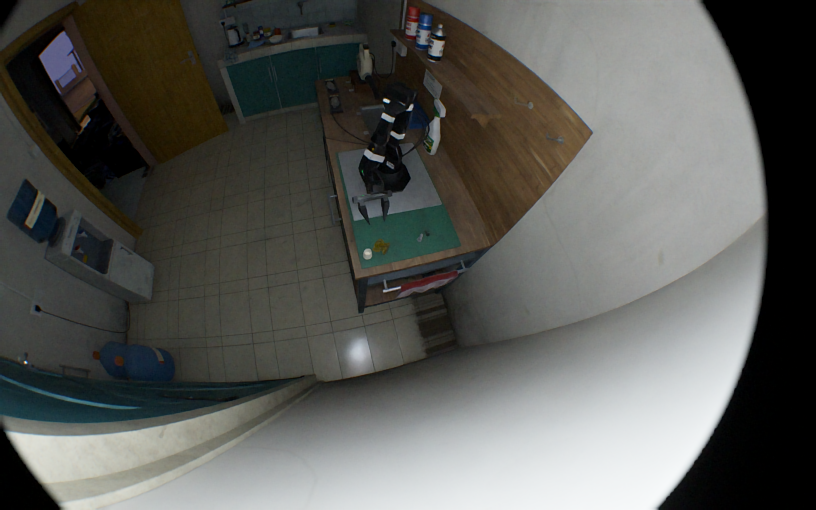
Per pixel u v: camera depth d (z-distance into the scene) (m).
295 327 1.593
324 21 2.260
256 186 2.180
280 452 0.271
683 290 0.156
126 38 1.100
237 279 1.747
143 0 0.933
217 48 2.165
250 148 2.437
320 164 2.303
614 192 0.393
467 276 1.295
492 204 0.943
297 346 1.527
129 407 0.262
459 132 1.070
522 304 0.838
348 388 0.946
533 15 0.441
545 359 0.384
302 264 1.820
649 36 0.144
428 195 1.084
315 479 0.181
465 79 0.863
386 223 1.023
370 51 2.172
